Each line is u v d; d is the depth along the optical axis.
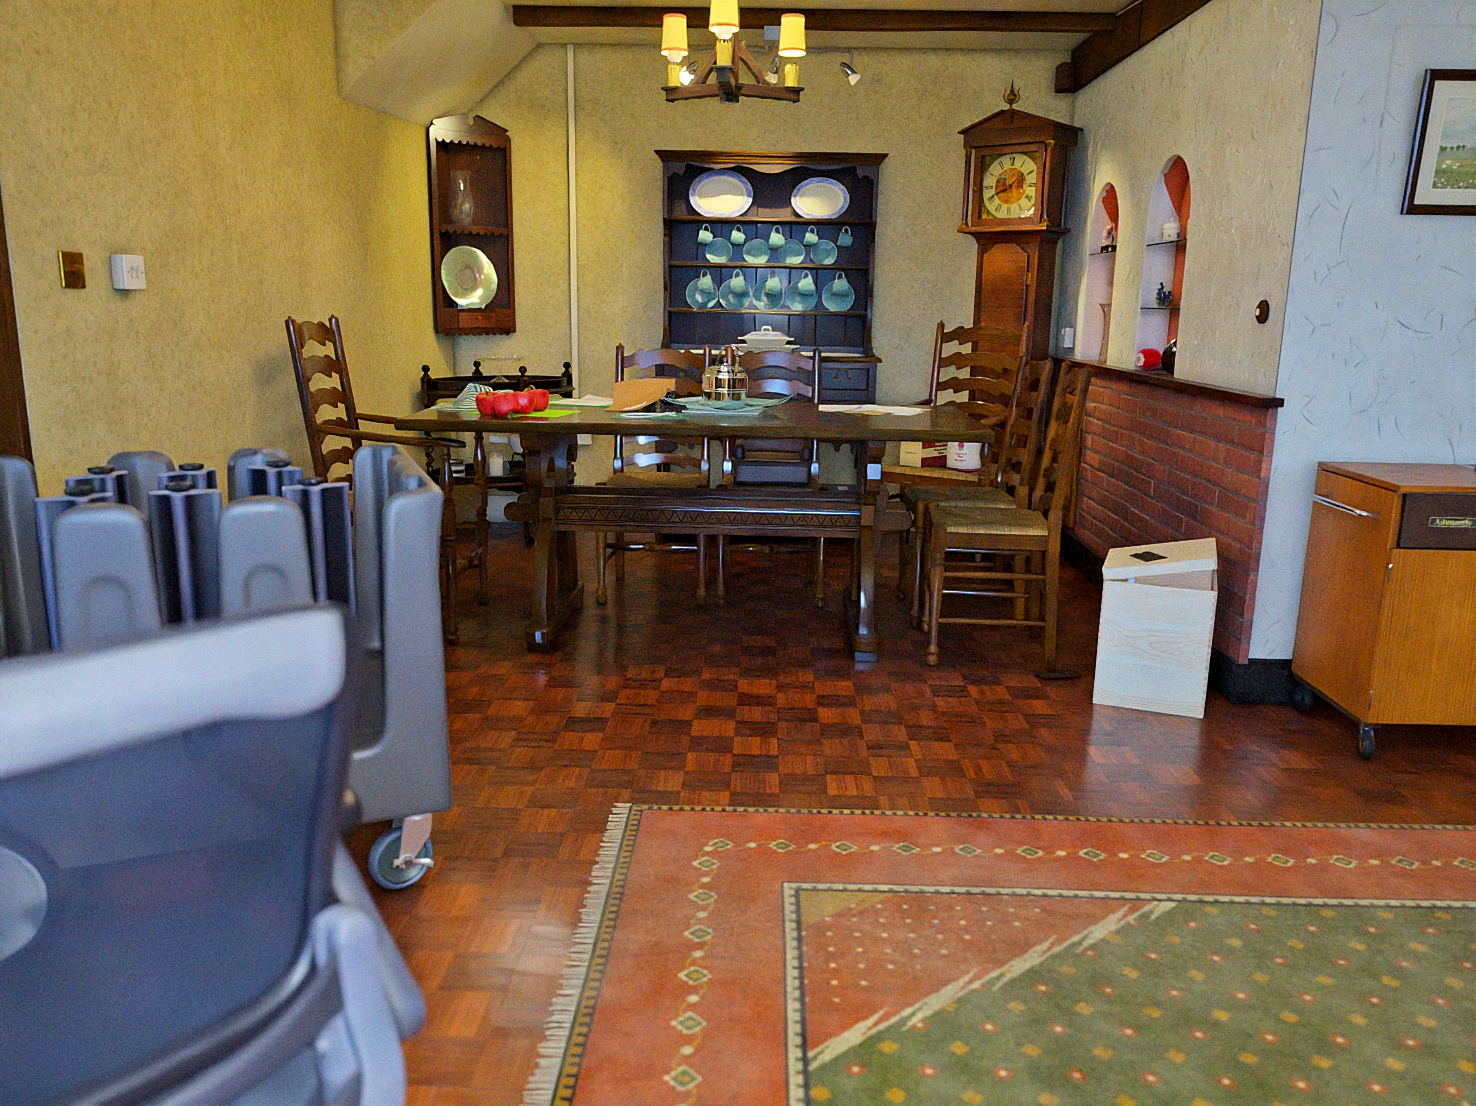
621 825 2.465
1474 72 2.890
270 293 3.678
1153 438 4.015
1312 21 2.947
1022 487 3.901
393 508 1.986
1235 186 3.412
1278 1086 1.667
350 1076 0.946
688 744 2.923
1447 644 2.792
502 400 3.450
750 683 3.397
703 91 3.562
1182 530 3.719
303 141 3.879
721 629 3.948
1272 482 3.171
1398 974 1.954
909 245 5.419
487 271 5.486
